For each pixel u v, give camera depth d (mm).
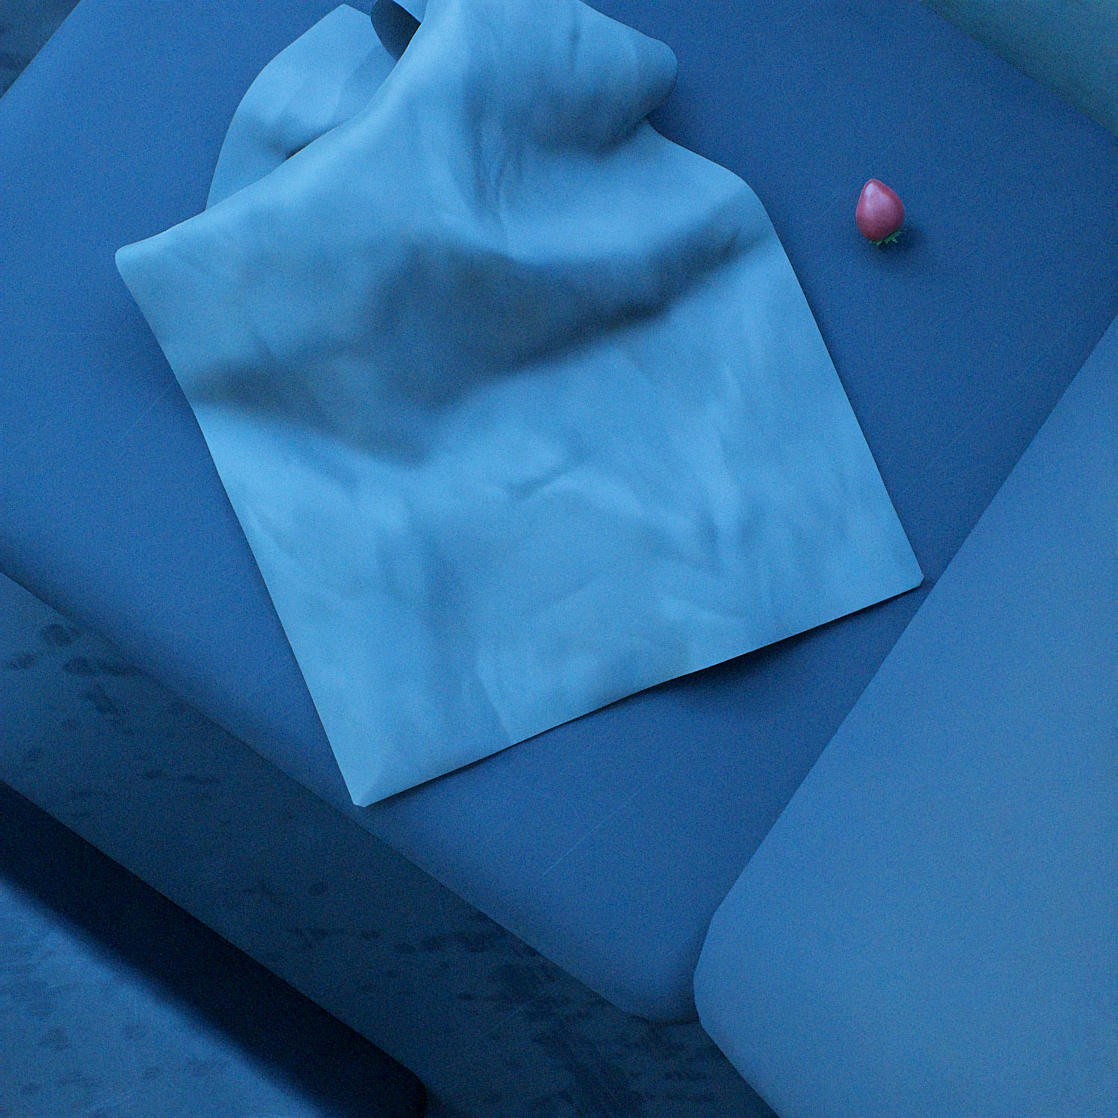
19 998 909
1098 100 1087
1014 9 1057
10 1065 904
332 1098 936
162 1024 913
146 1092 907
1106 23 1013
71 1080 905
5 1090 902
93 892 1028
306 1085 929
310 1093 924
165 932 1058
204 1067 911
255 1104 910
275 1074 920
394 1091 1065
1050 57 1078
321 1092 932
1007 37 1088
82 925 933
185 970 994
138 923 1030
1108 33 1020
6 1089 903
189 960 1027
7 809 1093
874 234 791
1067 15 1029
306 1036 1045
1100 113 1099
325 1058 1022
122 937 966
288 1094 916
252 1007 1020
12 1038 906
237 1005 998
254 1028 971
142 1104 906
